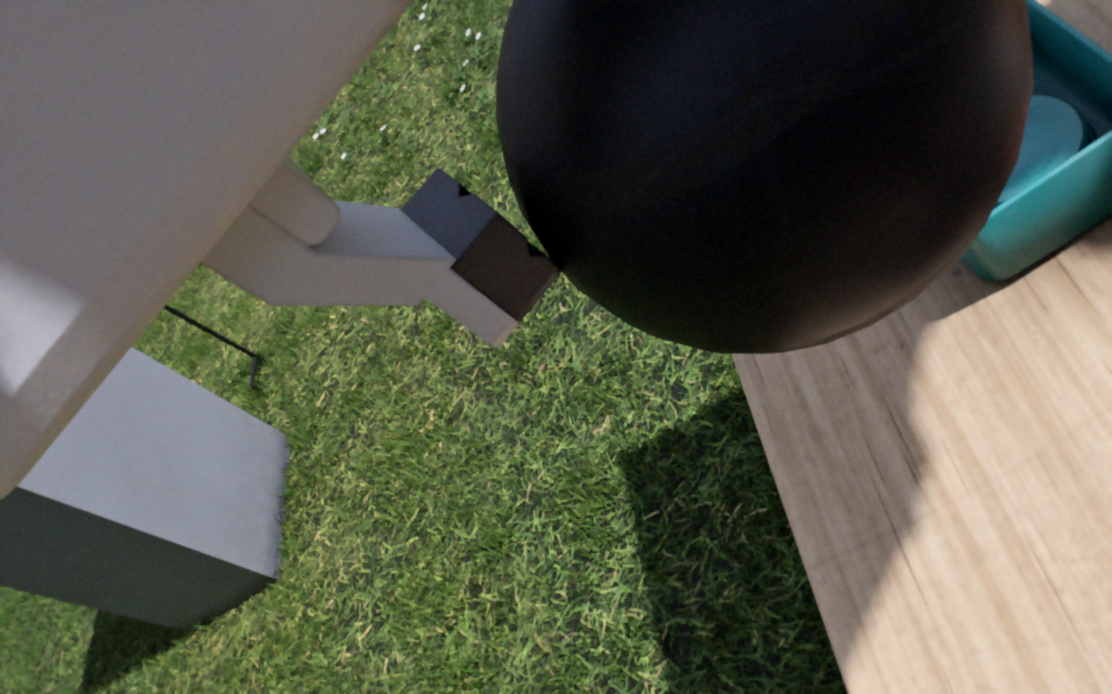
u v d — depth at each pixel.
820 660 0.950
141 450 1.549
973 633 0.321
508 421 1.470
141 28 0.076
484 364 1.583
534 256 0.122
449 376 1.631
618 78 0.102
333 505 1.668
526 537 1.322
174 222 0.085
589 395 1.380
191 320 1.986
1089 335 0.345
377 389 1.750
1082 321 0.350
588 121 0.105
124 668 1.862
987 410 0.356
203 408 1.714
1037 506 0.328
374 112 2.410
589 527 1.256
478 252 0.117
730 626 1.047
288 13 0.081
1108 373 0.334
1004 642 0.314
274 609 1.594
